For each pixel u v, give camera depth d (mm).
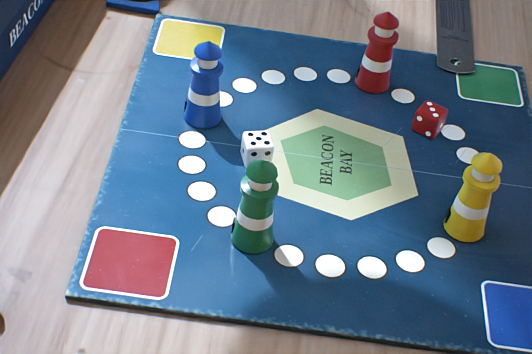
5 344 414
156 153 515
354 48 617
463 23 654
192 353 422
